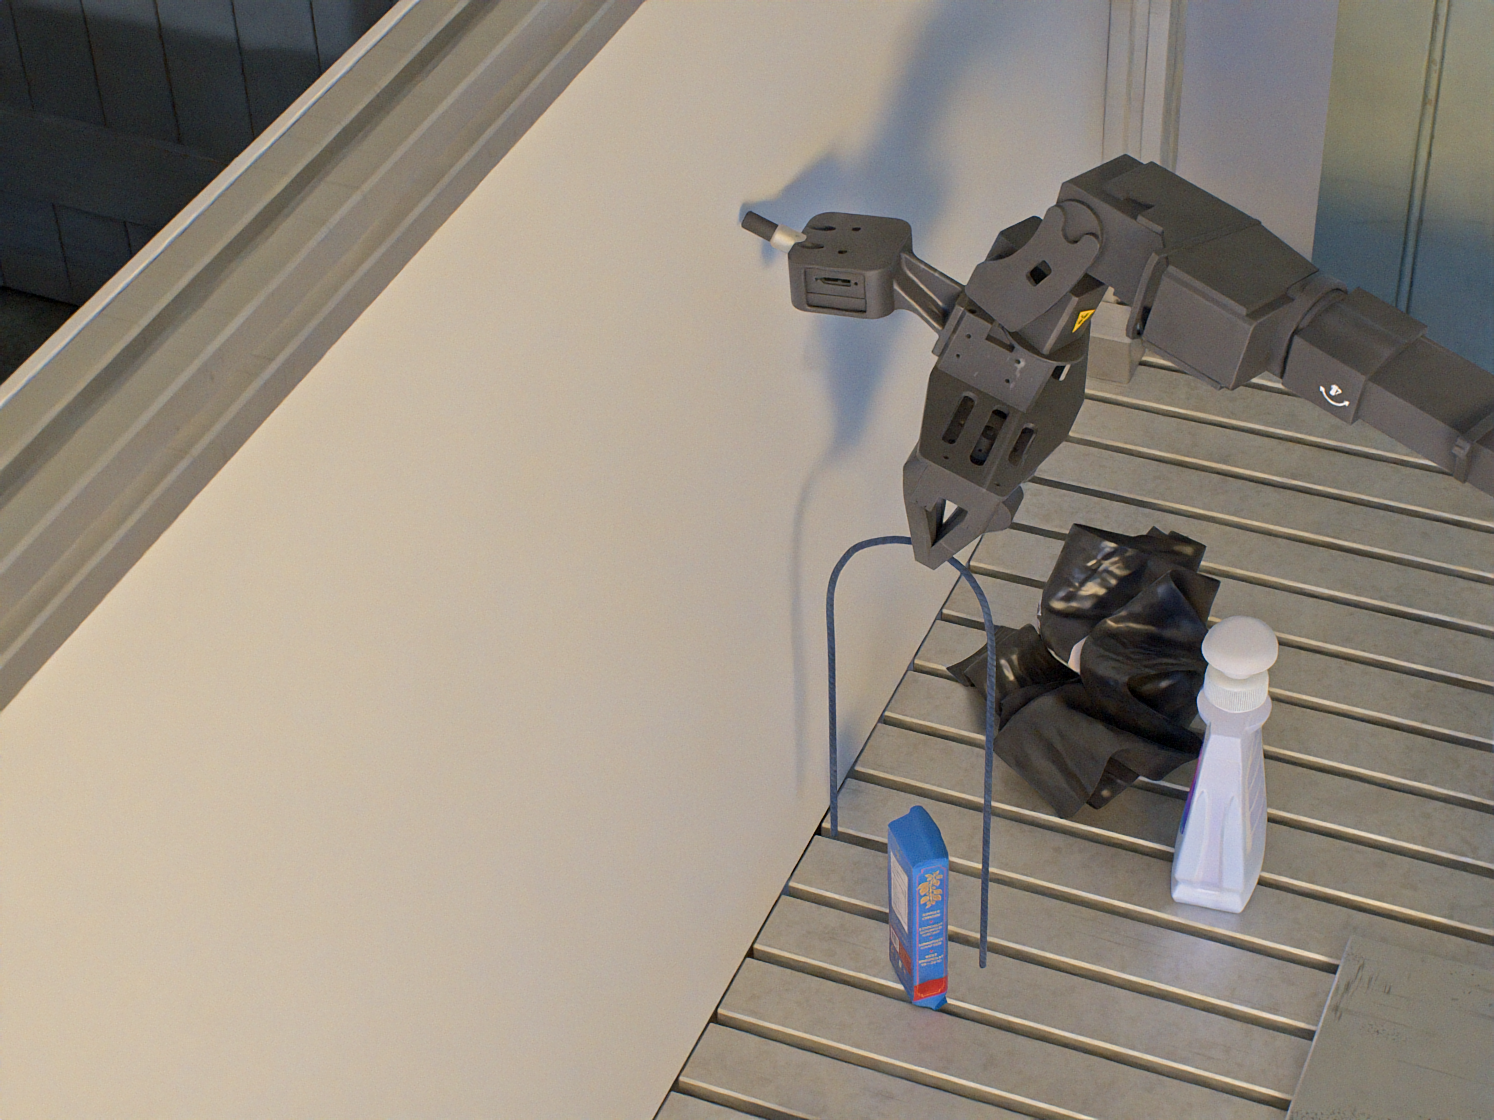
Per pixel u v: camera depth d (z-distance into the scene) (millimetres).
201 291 841
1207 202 1198
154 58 3004
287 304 838
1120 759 1613
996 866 1591
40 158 3145
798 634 1505
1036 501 1840
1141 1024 1499
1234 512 1825
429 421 1037
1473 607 1747
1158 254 1154
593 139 1116
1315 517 1818
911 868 1444
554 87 975
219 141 3035
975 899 1572
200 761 936
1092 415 1909
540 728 1202
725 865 1478
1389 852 1602
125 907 912
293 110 903
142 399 786
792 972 1535
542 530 1156
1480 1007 1486
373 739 1054
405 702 1072
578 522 1190
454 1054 1195
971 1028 1501
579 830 1271
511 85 960
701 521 1328
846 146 1399
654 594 1292
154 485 797
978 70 1578
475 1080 1223
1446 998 1492
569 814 1255
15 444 772
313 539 974
